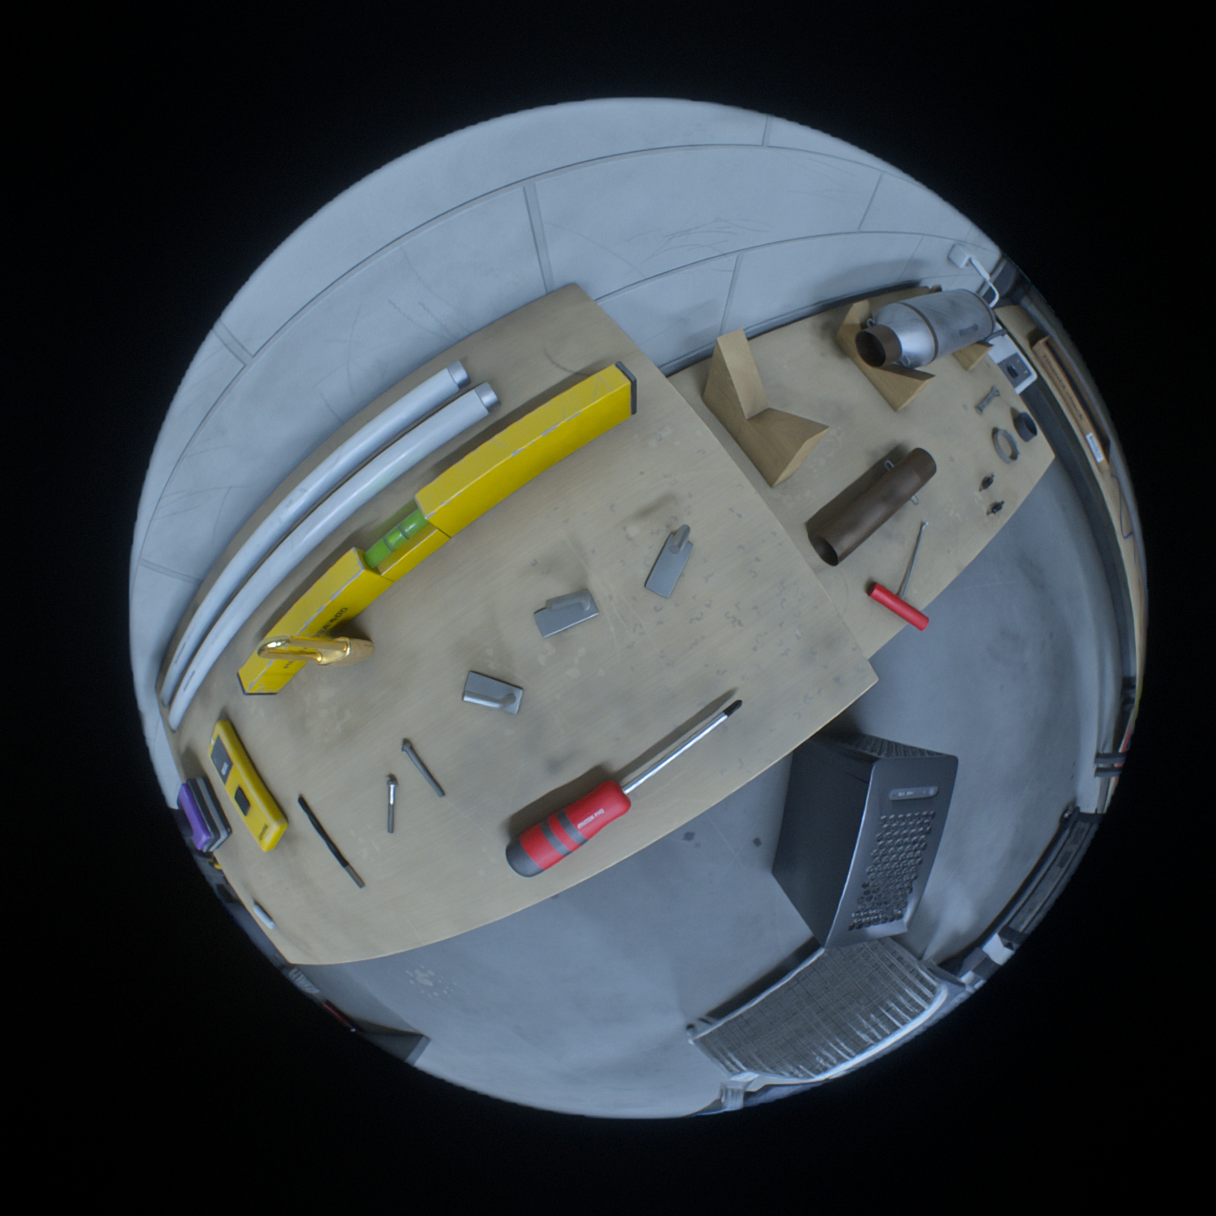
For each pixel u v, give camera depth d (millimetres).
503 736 318
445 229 227
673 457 344
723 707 322
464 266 279
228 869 286
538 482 341
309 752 314
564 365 354
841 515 558
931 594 586
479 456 291
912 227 438
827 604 331
